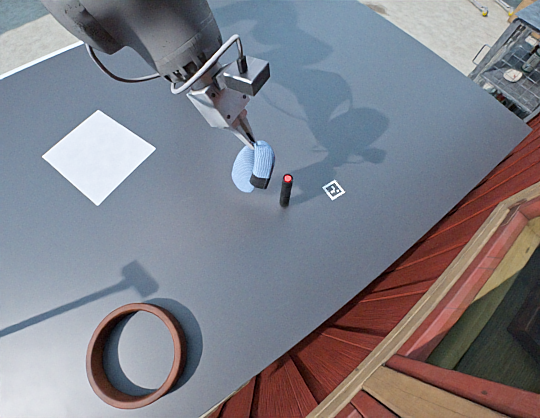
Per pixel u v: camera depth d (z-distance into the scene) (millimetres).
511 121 780
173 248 557
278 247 569
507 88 1352
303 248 571
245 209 603
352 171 660
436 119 757
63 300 498
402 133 724
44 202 587
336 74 816
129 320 492
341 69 829
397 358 408
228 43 241
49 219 570
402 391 315
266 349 484
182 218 587
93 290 511
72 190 604
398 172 666
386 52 887
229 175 638
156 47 251
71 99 732
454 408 229
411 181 656
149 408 431
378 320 655
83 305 497
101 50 244
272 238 577
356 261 563
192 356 472
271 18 944
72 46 850
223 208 602
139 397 423
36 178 614
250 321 504
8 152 644
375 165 671
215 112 342
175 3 225
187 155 658
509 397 198
